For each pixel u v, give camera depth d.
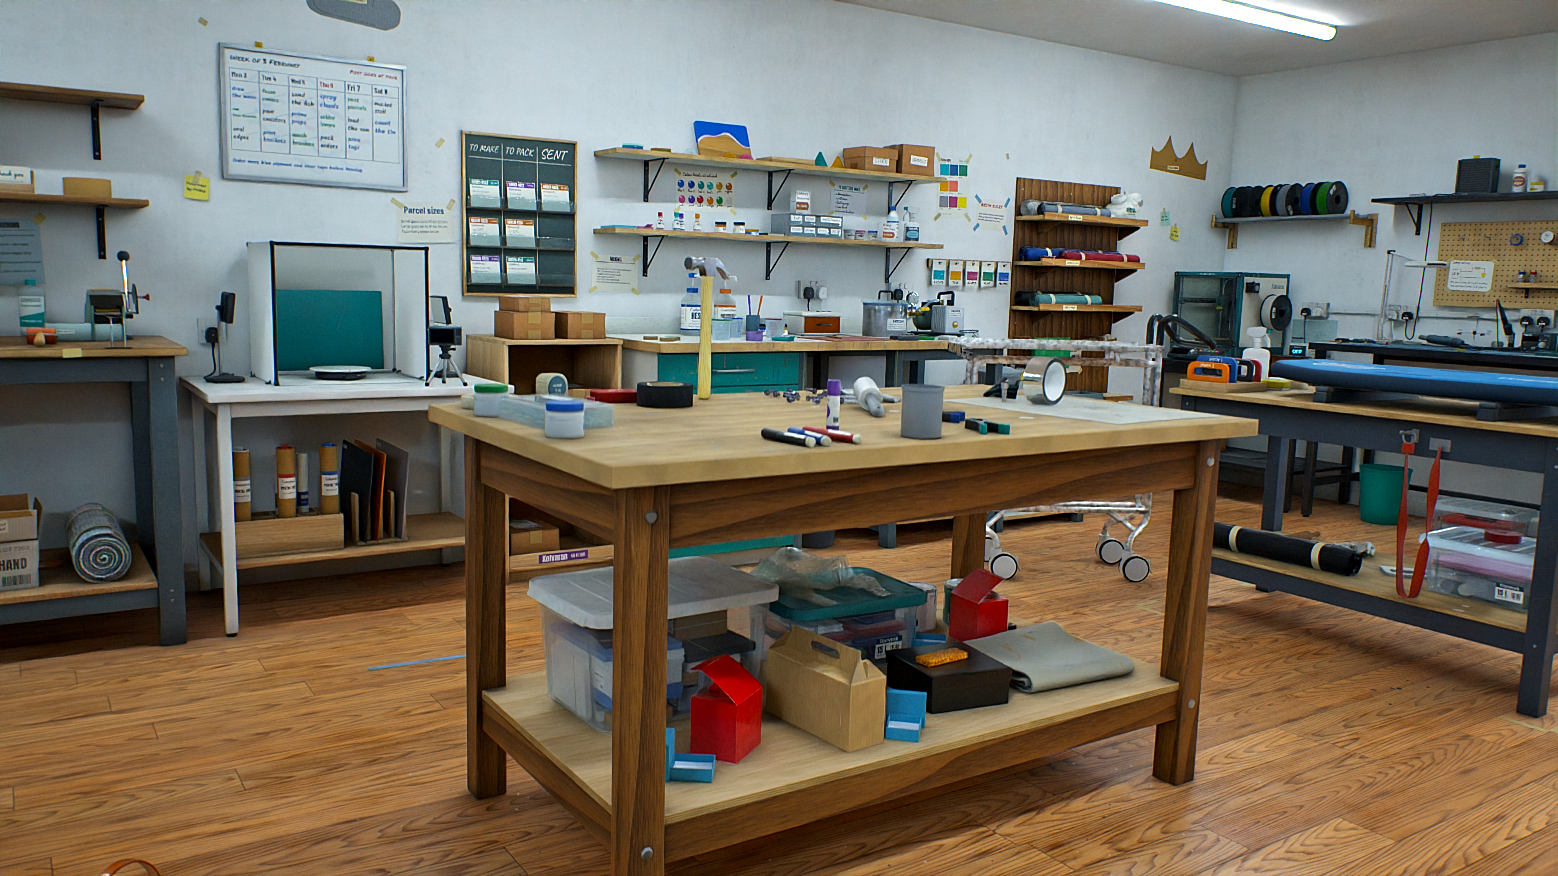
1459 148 5.902
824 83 5.325
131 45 3.826
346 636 3.664
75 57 3.746
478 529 2.473
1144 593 4.442
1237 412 3.970
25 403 3.793
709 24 4.968
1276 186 6.570
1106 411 2.714
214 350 4.080
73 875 2.196
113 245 3.871
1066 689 2.630
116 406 3.937
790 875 2.268
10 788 2.550
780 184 5.266
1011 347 4.464
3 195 3.479
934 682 2.441
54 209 3.768
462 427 2.318
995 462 2.281
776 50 5.164
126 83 3.832
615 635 1.916
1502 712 3.267
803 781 2.119
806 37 5.241
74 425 3.877
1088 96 6.258
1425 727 3.138
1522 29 5.494
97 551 3.450
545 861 2.296
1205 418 2.630
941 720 2.423
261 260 3.846
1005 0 5.205
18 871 2.205
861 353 5.559
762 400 2.760
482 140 4.485
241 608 3.932
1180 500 2.666
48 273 3.782
